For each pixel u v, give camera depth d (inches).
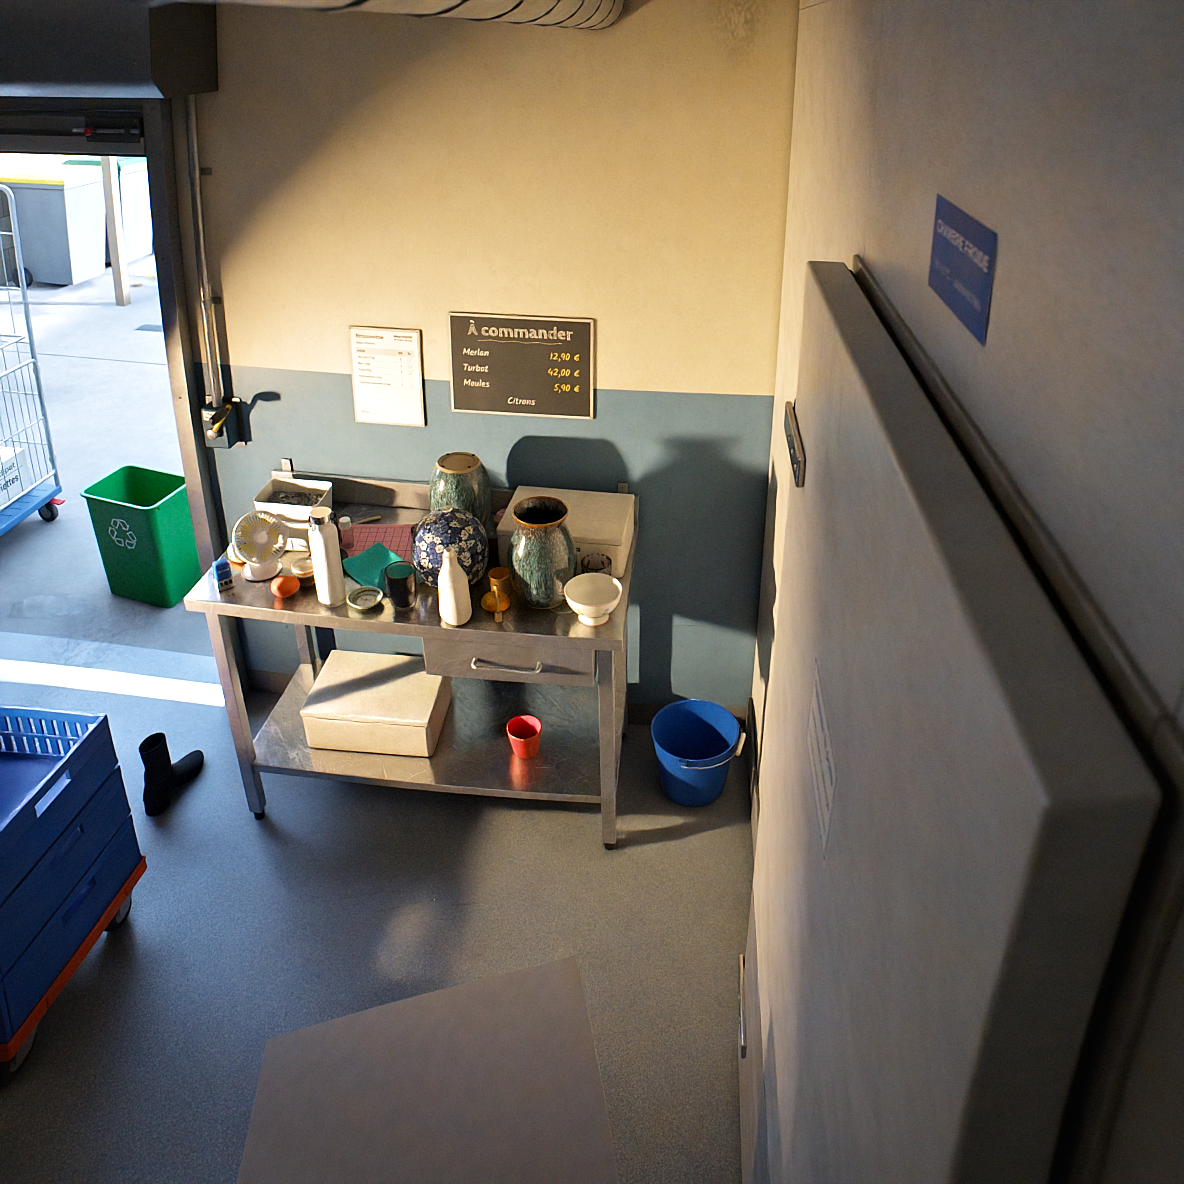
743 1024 63.33
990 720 17.26
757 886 61.51
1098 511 19.91
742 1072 64.03
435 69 93.17
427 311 99.29
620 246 98.35
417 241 97.40
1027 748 15.40
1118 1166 15.57
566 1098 41.50
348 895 82.59
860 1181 24.22
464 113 94.38
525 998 46.62
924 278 37.70
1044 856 14.24
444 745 95.73
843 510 36.50
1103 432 20.03
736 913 84.87
